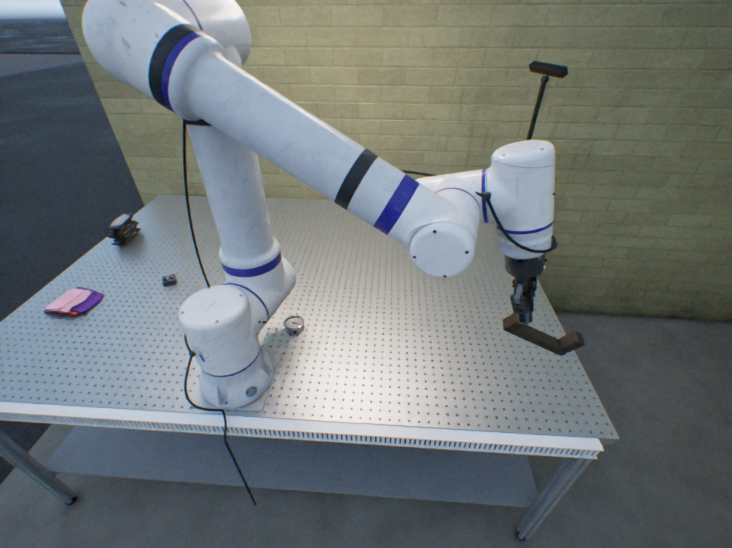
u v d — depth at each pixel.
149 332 1.168
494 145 1.775
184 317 0.807
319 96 1.713
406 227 0.536
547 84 1.595
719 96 1.562
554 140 1.734
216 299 0.856
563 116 1.667
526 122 1.697
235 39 0.658
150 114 1.840
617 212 1.926
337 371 1.041
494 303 1.276
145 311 1.248
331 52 1.597
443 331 1.167
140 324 1.197
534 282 0.736
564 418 0.921
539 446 0.867
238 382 0.912
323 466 1.369
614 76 1.553
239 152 0.744
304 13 1.520
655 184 1.817
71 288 1.351
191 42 0.498
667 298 2.236
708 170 1.752
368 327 1.185
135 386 1.003
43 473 1.341
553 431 0.893
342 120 1.770
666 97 1.583
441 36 1.524
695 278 2.130
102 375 1.033
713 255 2.028
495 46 1.528
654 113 1.625
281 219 1.780
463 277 1.398
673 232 1.966
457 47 1.542
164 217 1.801
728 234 1.943
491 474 1.344
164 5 0.528
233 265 0.886
